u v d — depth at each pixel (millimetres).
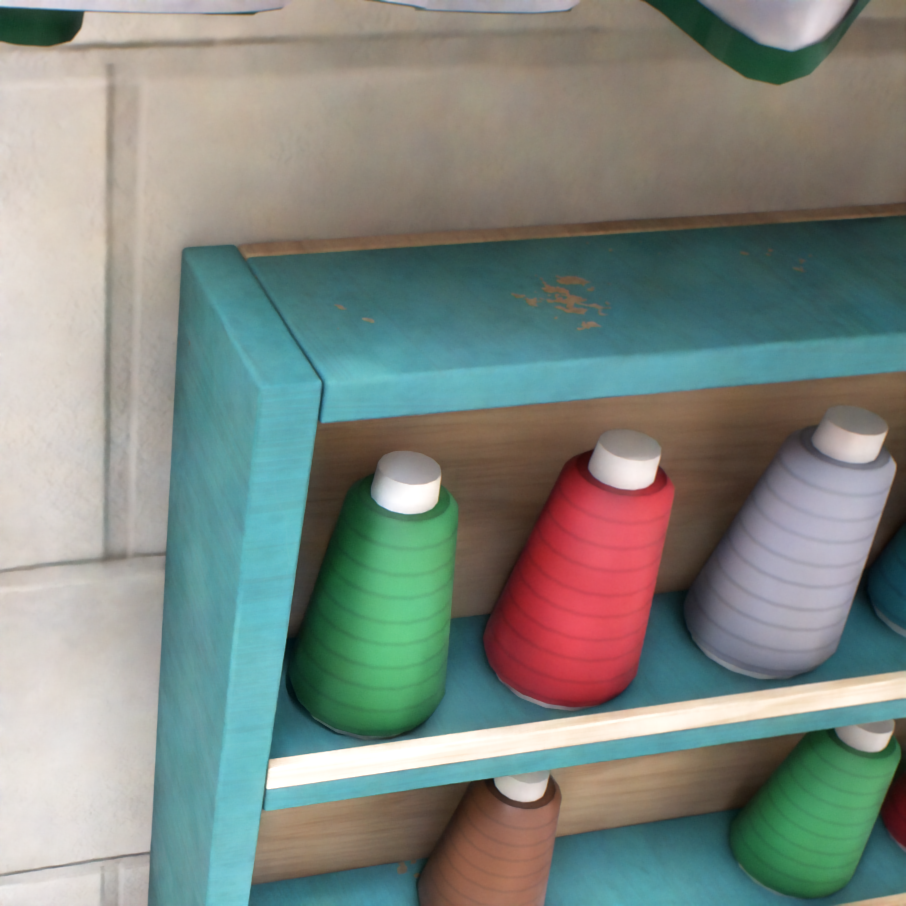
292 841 660
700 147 449
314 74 402
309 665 499
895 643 565
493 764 507
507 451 510
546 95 423
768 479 508
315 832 659
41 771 599
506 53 411
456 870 623
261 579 411
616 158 445
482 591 563
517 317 399
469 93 417
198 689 491
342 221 439
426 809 667
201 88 397
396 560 452
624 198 457
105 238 424
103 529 508
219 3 261
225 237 433
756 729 530
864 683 526
